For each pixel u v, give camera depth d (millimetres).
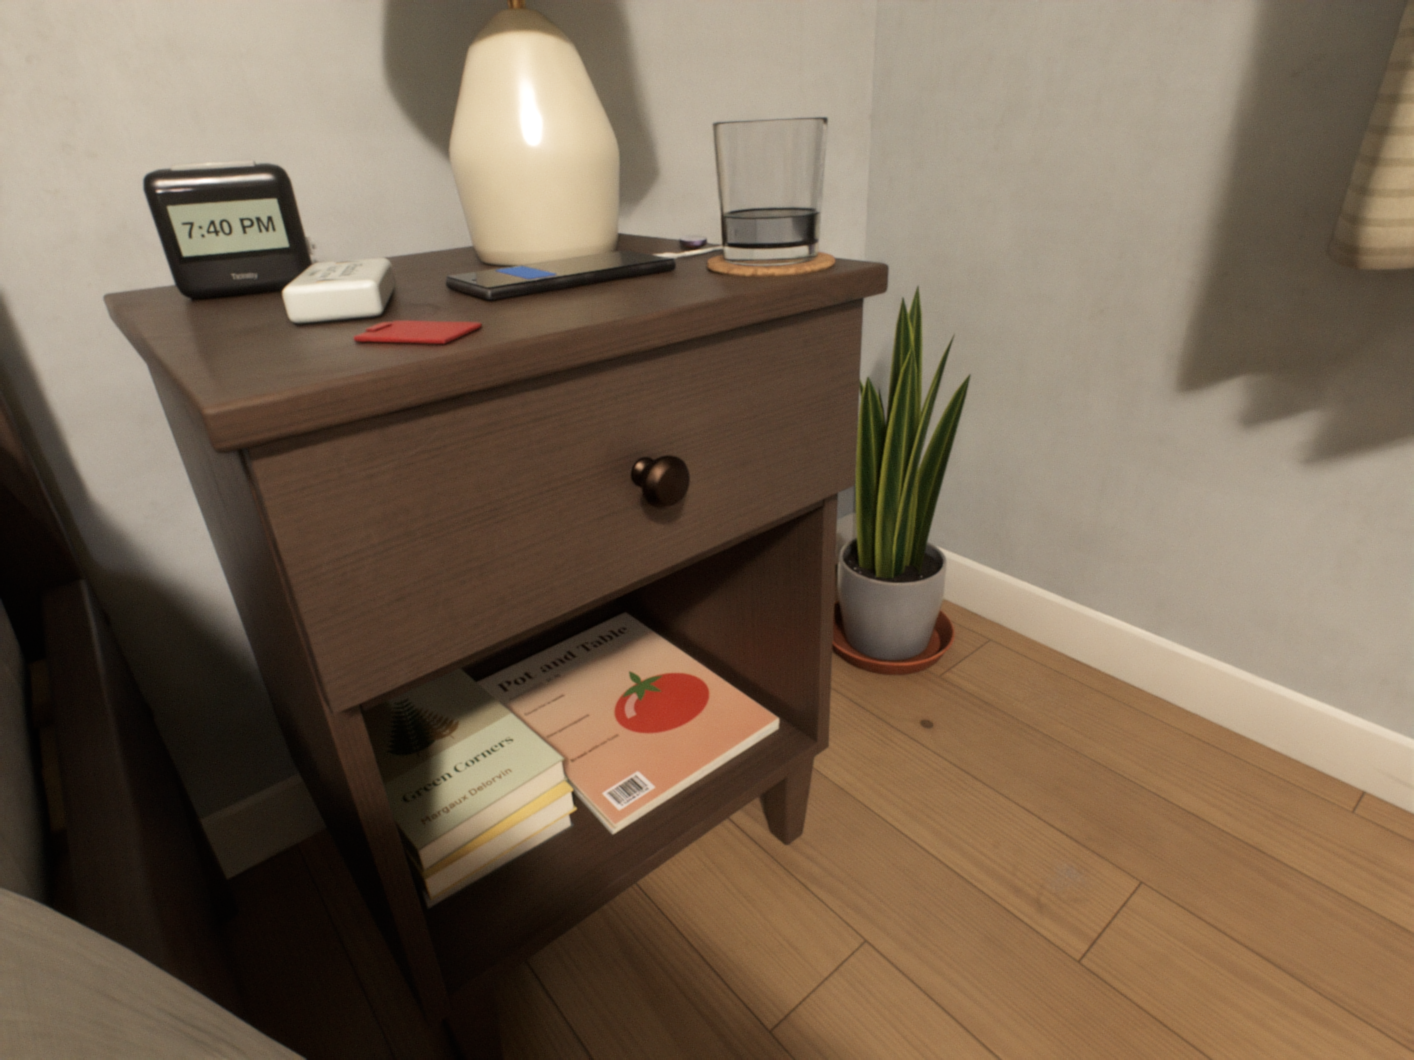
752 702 830
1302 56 725
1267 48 743
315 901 806
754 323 507
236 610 760
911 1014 679
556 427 450
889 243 1135
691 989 707
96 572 676
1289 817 848
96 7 565
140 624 710
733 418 538
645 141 880
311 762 629
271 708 813
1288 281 787
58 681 494
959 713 1018
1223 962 708
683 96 893
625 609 1020
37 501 582
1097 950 724
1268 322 811
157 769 570
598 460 476
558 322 441
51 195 581
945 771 929
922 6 986
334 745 451
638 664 897
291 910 798
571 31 788
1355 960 705
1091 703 1024
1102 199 896
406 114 716
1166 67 809
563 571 486
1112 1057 642
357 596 406
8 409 569
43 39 553
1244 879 783
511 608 470
